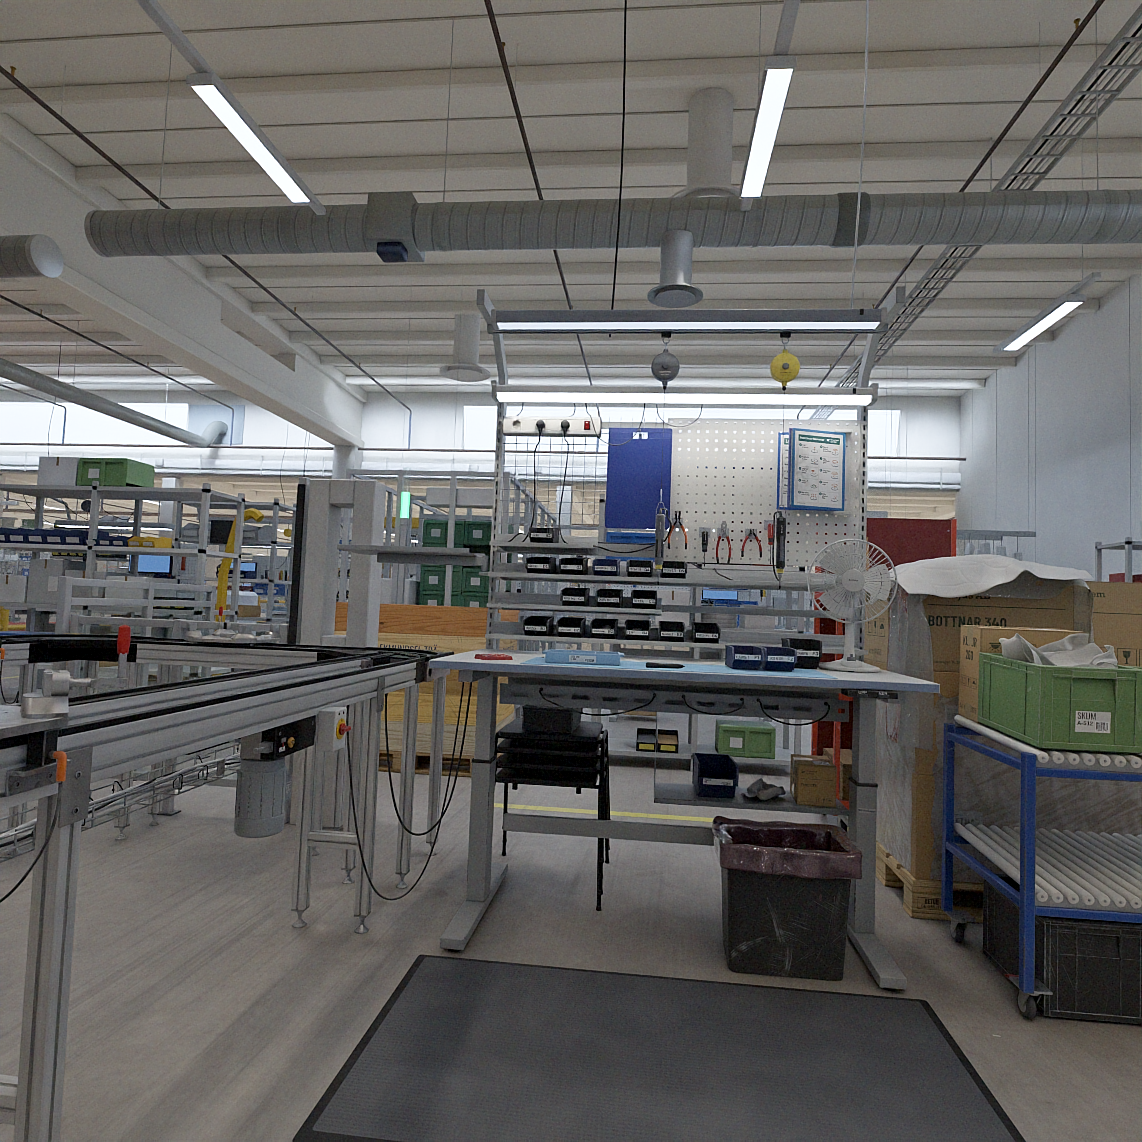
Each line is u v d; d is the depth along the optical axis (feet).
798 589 9.851
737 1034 6.432
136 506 19.348
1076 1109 5.625
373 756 8.278
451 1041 6.164
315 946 7.823
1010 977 7.024
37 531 18.317
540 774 9.795
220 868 9.949
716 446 10.089
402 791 9.583
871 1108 5.513
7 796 3.513
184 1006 6.573
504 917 8.752
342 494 12.230
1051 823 9.113
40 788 3.720
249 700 5.650
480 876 8.797
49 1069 3.826
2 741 3.491
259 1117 5.204
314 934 8.103
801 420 9.989
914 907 9.185
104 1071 5.629
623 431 10.168
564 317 9.074
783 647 8.495
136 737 4.411
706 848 11.636
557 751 9.503
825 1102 5.563
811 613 9.872
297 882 8.282
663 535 9.292
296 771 12.024
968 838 8.279
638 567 9.523
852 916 8.398
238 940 7.885
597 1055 6.049
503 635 9.652
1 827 11.250
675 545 10.066
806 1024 6.631
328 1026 6.360
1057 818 9.109
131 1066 5.704
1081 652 7.630
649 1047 6.189
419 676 9.794
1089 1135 5.338
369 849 8.220
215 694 6.480
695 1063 5.992
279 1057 5.899
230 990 6.875
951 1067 6.060
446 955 7.743
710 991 7.153
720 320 8.869
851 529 9.833
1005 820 9.171
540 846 11.418
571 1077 5.750
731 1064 5.996
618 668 7.676
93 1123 5.070
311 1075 5.692
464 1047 6.087
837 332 9.273
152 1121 5.117
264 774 6.267
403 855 9.530
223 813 12.470
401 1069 5.764
